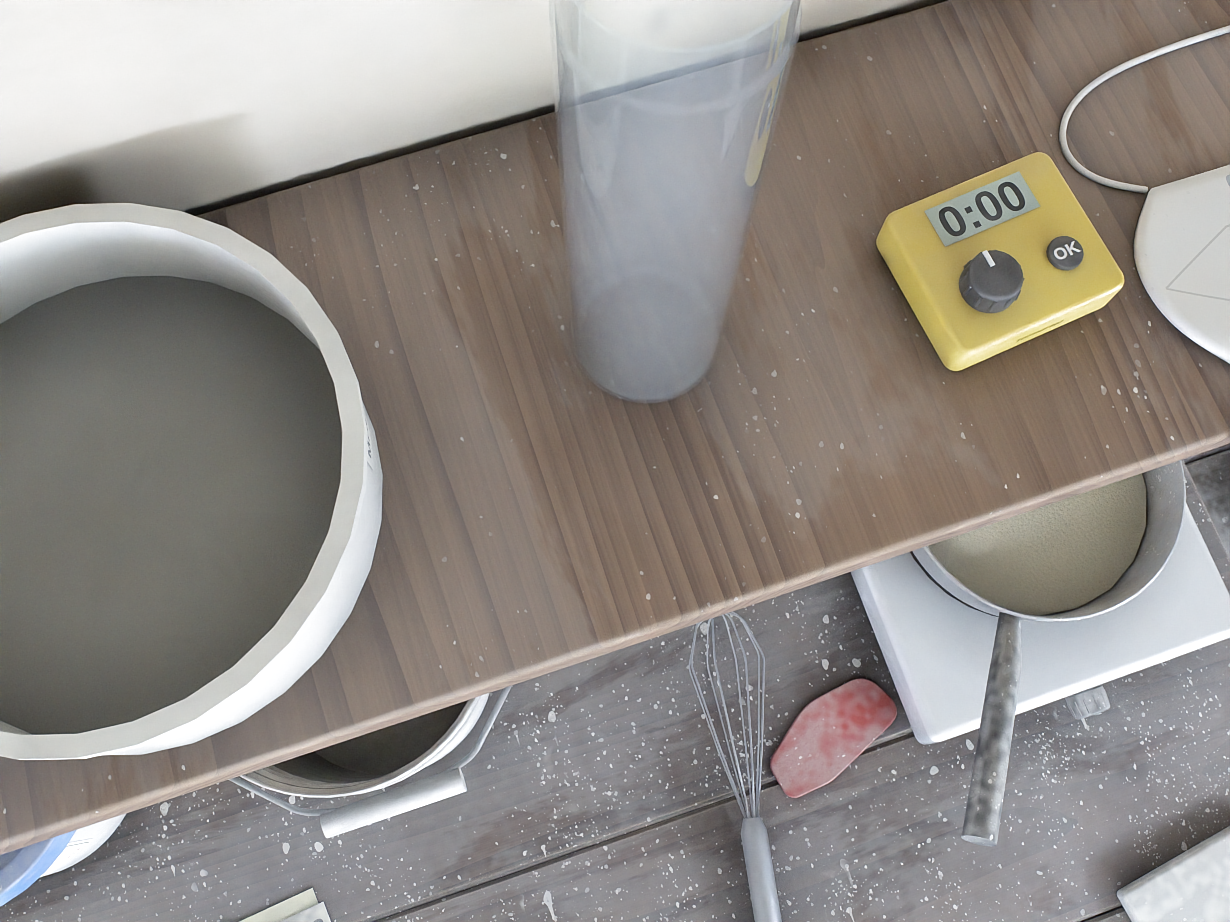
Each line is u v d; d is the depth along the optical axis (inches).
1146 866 34.28
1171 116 21.34
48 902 33.66
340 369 17.30
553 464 19.40
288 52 17.77
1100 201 20.84
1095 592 33.21
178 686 17.88
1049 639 33.71
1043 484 19.40
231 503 18.67
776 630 36.06
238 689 16.02
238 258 17.78
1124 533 33.75
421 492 19.24
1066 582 33.28
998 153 21.08
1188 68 21.62
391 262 20.36
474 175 20.84
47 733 17.66
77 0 15.47
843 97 21.36
